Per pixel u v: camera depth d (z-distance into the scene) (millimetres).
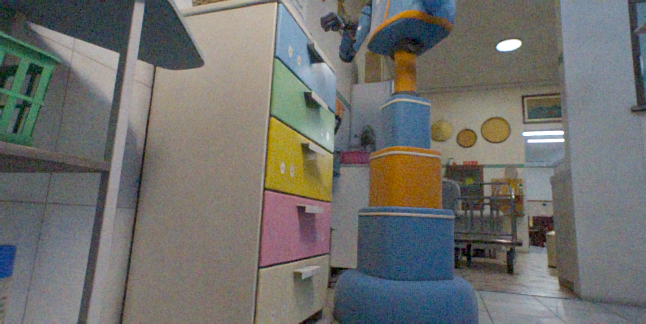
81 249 957
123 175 1082
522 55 5614
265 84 1044
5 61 755
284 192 1094
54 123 896
